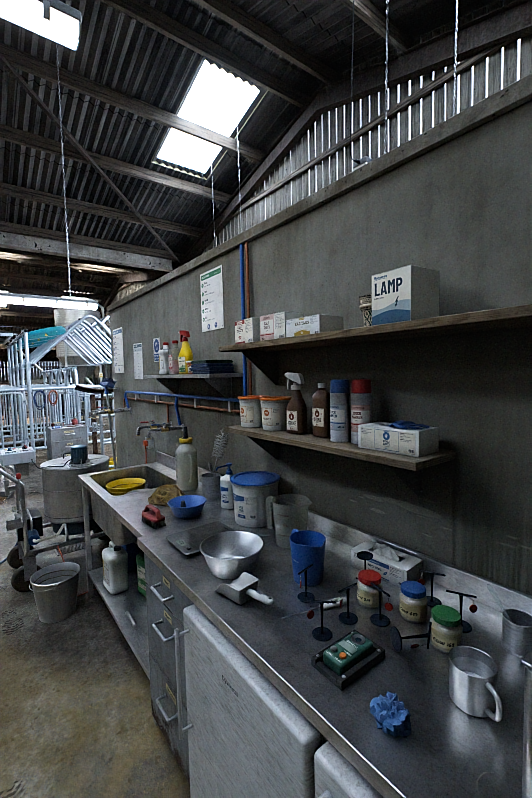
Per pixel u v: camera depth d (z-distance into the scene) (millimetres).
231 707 959
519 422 981
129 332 3355
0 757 1578
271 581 1208
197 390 2393
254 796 896
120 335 3553
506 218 976
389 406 1287
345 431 1279
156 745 1613
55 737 1659
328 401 1358
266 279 1774
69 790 1445
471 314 829
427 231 1144
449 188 1085
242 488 1622
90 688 1916
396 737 686
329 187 1412
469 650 791
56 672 2025
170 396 2646
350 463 1438
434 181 1118
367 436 1161
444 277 1112
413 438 1044
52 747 1615
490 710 710
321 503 1574
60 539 3687
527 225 941
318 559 1166
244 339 1648
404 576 1143
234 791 973
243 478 1714
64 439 5253
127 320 3379
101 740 1641
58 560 3265
